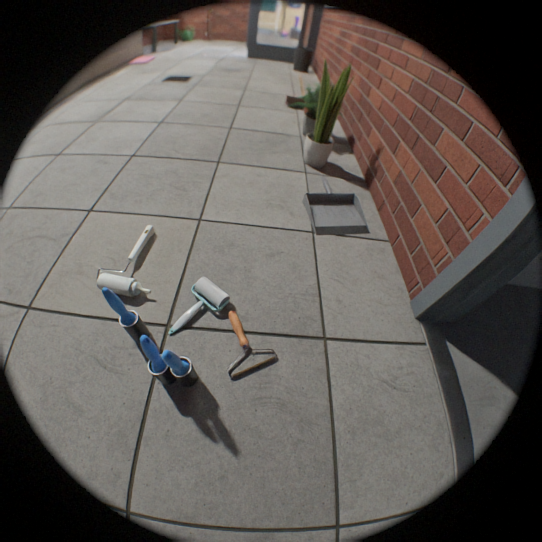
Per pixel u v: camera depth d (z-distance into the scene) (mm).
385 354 687
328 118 1100
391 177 990
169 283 748
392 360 678
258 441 526
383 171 1062
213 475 475
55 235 809
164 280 752
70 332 615
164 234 868
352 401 600
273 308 737
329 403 594
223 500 448
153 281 745
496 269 543
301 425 556
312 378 626
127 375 574
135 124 1398
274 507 449
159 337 643
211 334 666
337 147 1469
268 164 1238
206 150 1262
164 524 400
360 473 502
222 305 689
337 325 727
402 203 908
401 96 912
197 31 3965
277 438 534
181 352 627
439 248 689
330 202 1094
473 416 593
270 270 824
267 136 1445
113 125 1375
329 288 806
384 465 514
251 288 771
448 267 643
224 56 2992
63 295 676
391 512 448
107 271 746
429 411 598
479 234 543
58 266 734
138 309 684
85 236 822
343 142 1530
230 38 4103
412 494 473
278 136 1462
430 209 739
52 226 833
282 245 901
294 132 1528
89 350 596
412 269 814
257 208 1013
